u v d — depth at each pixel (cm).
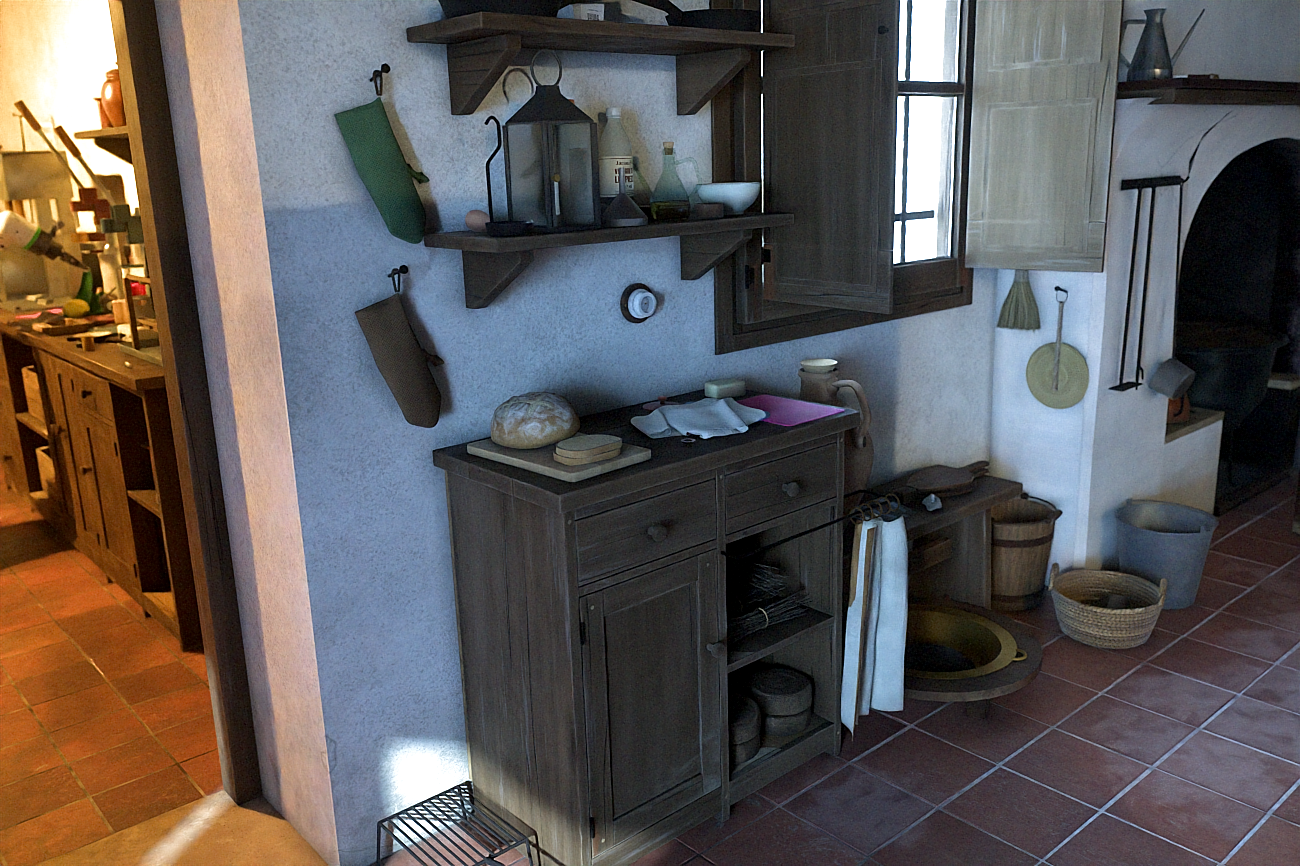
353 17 194.2
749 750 242.7
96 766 267.4
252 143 187.1
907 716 278.4
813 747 254.5
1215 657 305.4
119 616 356.7
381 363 203.5
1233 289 483.7
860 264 242.3
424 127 207.0
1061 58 296.4
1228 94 316.1
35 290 506.6
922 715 278.6
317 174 194.5
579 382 242.7
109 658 326.2
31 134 578.2
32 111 567.5
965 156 320.5
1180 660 304.2
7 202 472.6
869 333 310.2
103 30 456.0
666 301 255.9
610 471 200.7
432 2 203.8
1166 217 346.7
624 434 227.1
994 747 263.0
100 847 235.4
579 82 229.1
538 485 193.4
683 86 245.0
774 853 225.8
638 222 215.1
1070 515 346.6
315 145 193.4
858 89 234.1
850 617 254.0
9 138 616.7
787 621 250.1
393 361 204.0
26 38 549.2
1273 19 388.5
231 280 206.8
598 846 211.9
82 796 254.8
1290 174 443.7
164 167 215.5
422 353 209.9
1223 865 218.8
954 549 324.5
